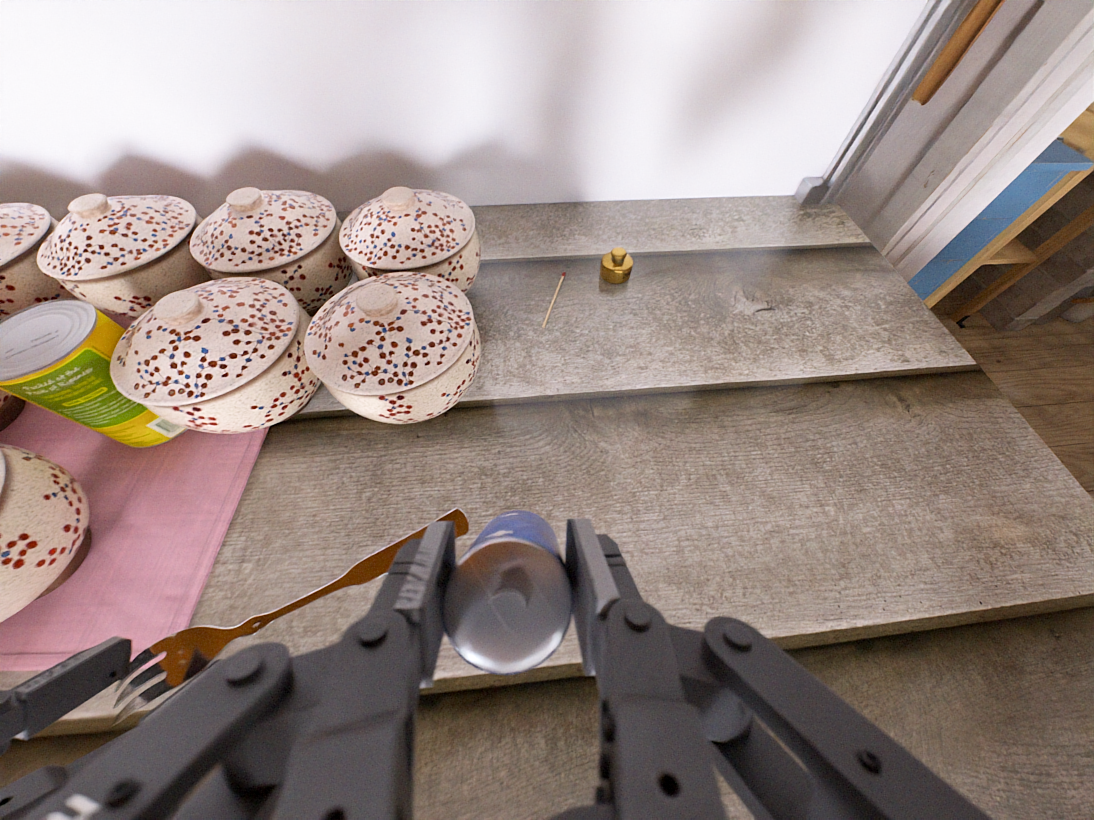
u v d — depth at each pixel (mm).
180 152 420
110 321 266
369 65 375
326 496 296
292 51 359
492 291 423
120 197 324
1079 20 435
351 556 273
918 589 268
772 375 368
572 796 208
